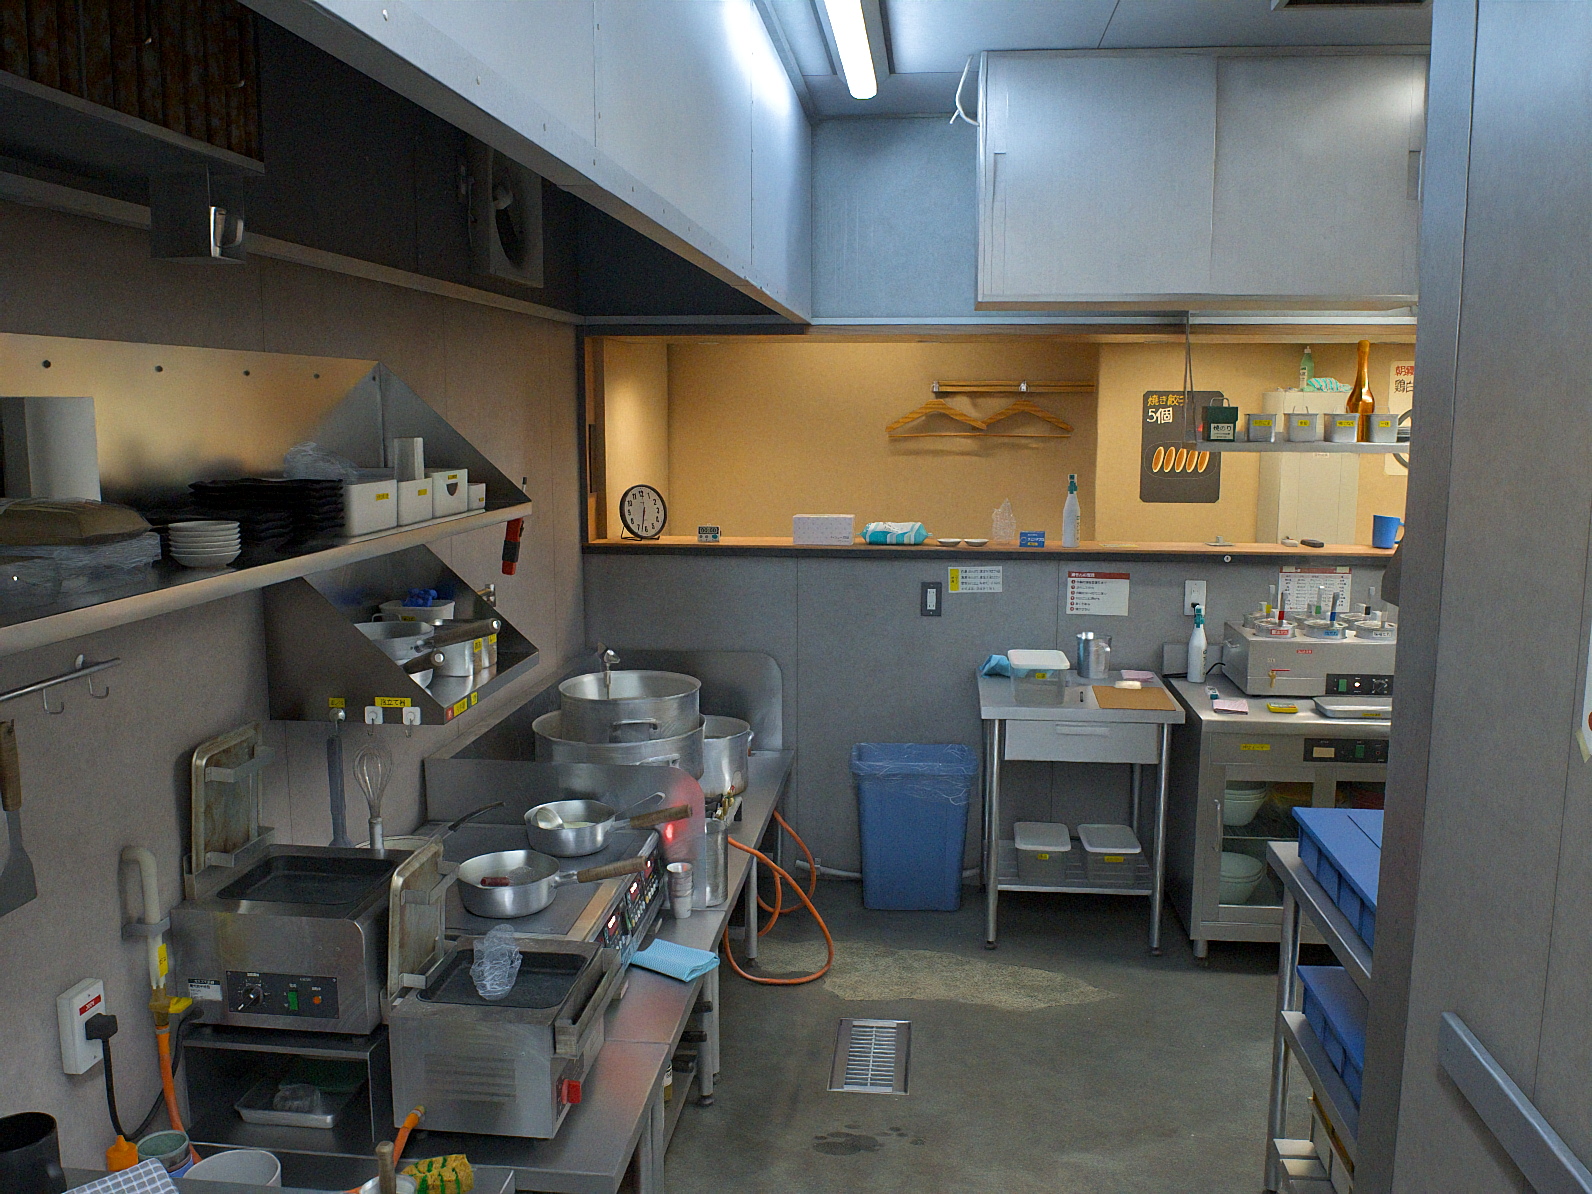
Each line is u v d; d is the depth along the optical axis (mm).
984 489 5667
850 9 2914
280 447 2472
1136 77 3488
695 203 2320
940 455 5666
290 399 2507
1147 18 3209
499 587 3751
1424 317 1809
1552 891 1407
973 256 4342
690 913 3124
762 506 5782
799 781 4670
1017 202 3569
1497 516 1569
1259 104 3480
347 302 2747
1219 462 6829
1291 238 3522
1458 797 1672
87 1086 1916
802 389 5688
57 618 1332
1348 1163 2460
